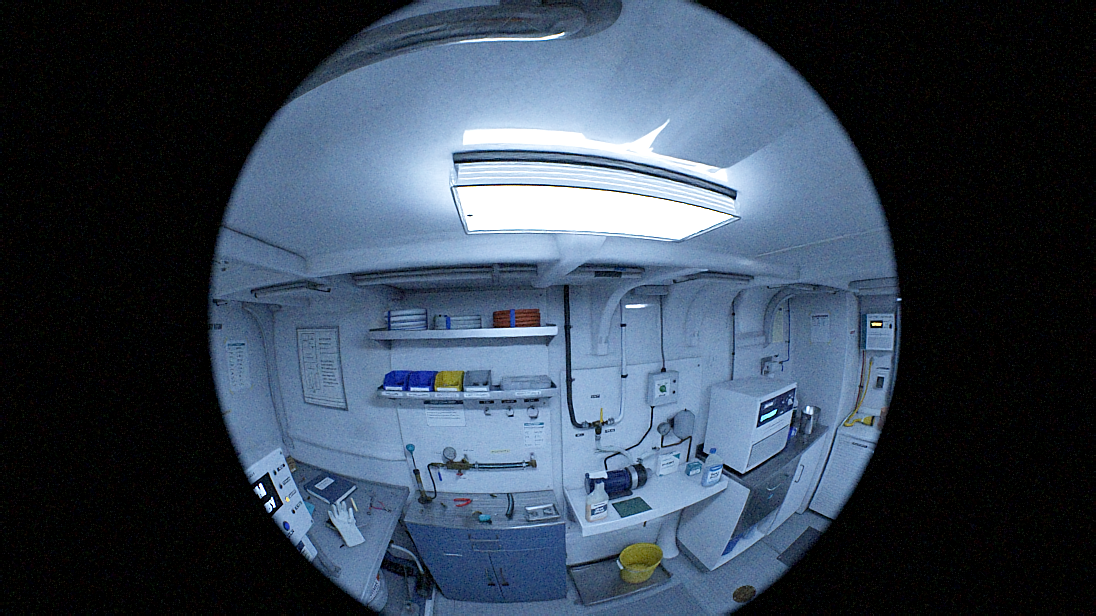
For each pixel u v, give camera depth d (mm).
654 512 1043
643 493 1253
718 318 1548
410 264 506
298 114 83
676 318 1482
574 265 591
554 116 181
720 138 129
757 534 1137
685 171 259
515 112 172
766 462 1140
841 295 1177
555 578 1029
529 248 536
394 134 168
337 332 1162
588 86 142
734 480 1122
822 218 276
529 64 118
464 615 798
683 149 159
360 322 1202
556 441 1380
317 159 154
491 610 898
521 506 1182
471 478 1276
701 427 1551
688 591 898
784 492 1058
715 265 624
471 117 171
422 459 1230
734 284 1098
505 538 991
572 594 1103
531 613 905
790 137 134
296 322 1105
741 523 970
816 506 1002
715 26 55
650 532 1497
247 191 122
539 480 1341
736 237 488
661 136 170
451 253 510
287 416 1055
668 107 143
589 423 1334
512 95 151
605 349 1362
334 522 572
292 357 1091
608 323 1318
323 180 194
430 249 500
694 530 1334
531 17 53
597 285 1311
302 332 1110
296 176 160
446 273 787
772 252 554
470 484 1274
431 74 111
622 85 135
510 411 1322
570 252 491
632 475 1265
